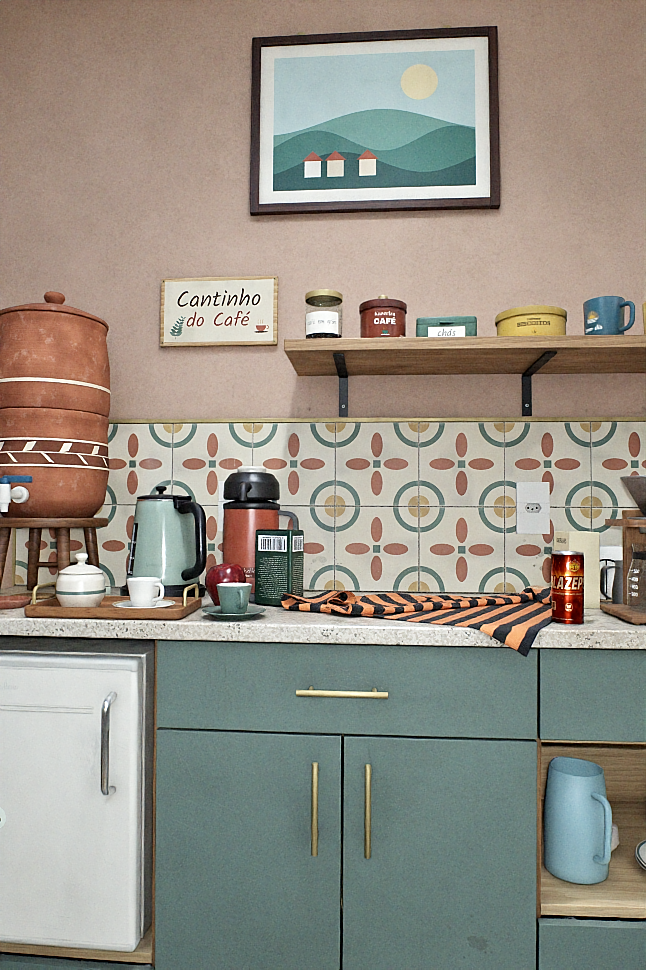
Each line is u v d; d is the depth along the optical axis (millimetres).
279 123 1608
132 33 1662
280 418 1581
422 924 1070
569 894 1105
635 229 1542
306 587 1561
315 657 1101
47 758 1120
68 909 1107
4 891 1118
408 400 1569
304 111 1604
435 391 1565
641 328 1532
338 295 1398
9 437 1348
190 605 1187
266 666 1107
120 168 1650
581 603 1100
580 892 1111
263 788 1100
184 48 1649
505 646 1063
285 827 1094
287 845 1093
